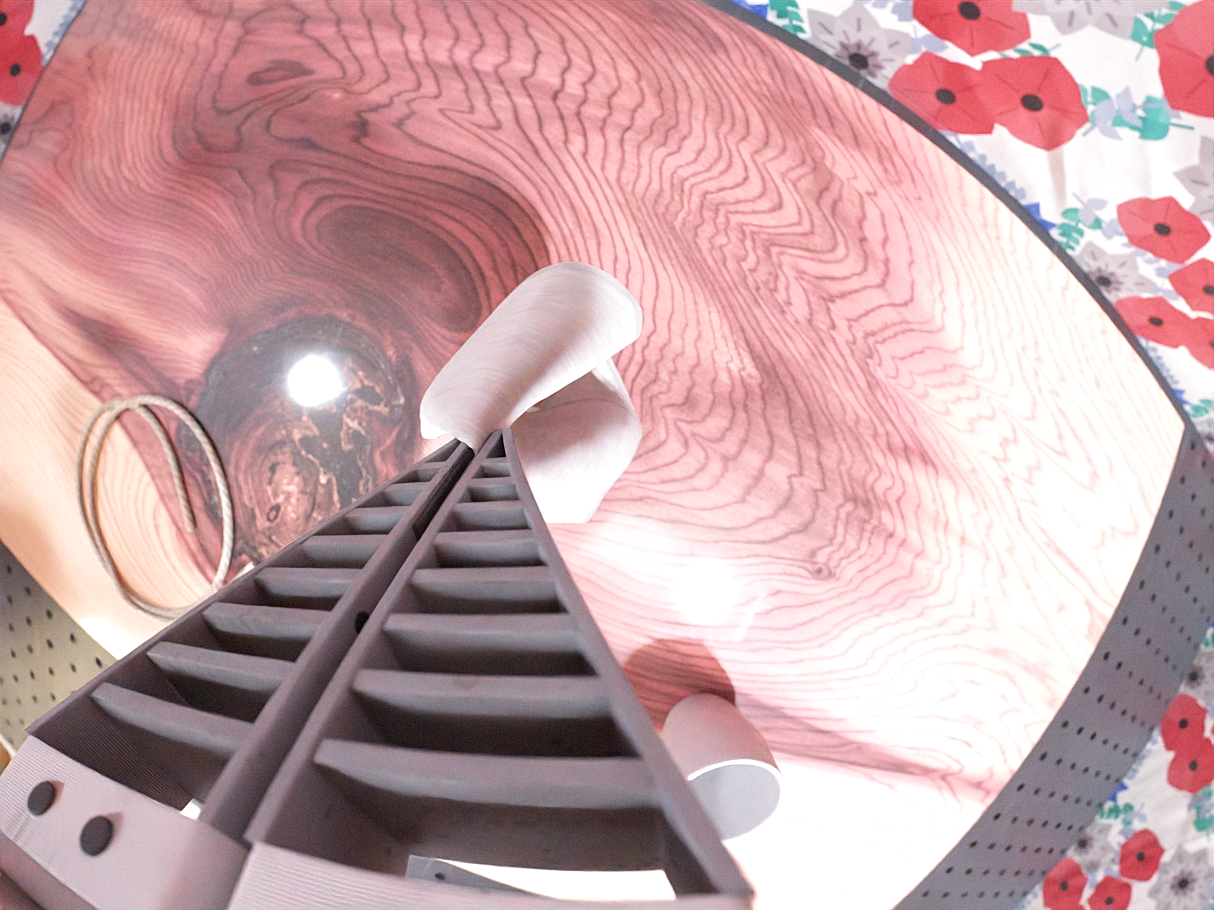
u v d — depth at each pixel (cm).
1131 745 44.3
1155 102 15.3
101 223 29.8
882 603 37.4
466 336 33.3
